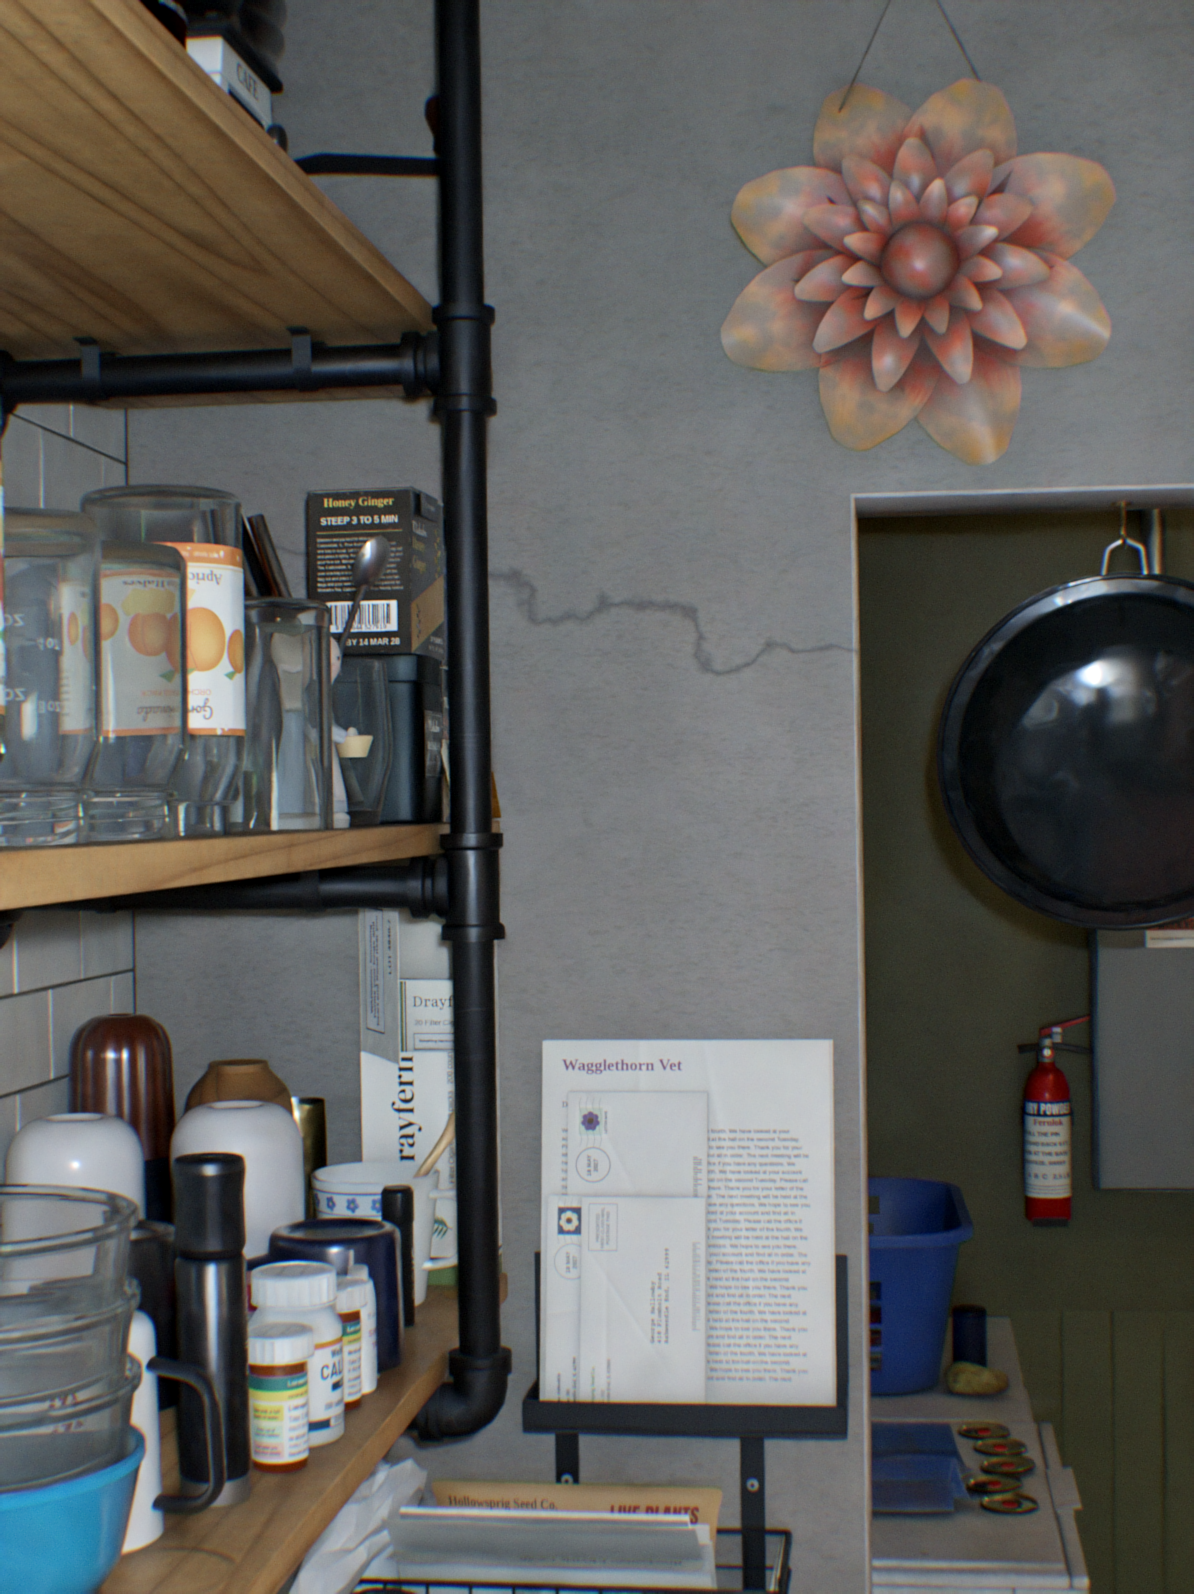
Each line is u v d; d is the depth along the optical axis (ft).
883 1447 10.237
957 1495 9.587
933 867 13.295
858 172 5.384
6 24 2.812
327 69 5.699
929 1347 11.544
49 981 5.192
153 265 4.101
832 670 5.536
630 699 5.602
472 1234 4.672
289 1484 3.781
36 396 4.812
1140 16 5.430
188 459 5.751
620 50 5.599
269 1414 3.839
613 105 5.602
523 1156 5.643
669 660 5.589
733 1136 5.529
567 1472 5.619
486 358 4.680
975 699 5.794
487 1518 5.085
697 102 5.574
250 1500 3.696
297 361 4.707
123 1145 4.706
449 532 4.685
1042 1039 12.996
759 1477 5.556
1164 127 5.424
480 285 4.688
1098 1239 13.176
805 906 5.547
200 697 3.426
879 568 13.330
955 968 13.280
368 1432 4.091
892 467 5.515
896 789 13.322
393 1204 4.909
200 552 3.427
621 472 5.603
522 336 5.635
